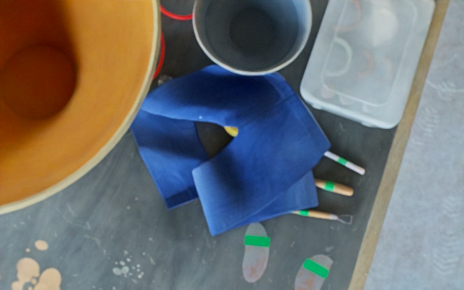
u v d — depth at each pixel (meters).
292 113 1.023
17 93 1.012
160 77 0.992
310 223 0.990
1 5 0.974
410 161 1.791
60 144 0.908
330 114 1.027
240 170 1.001
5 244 0.979
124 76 0.887
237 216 0.972
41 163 0.877
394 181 1.005
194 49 1.047
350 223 0.984
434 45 1.052
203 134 1.018
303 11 0.985
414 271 1.729
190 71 1.039
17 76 1.017
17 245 0.979
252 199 0.987
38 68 1.020
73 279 0.969
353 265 0.978
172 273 0.973
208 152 1.012
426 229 1.752
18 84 1.015
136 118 1.016
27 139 0.945
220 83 1.031
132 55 0.872
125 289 0.967
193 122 1.019
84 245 0.980
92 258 0.976
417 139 1.804
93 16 0.949
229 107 0.986
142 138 1.008
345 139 1.019
